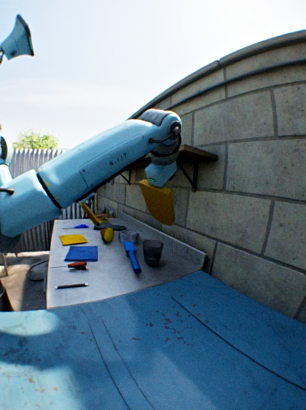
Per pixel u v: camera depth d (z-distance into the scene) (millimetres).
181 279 472
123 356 198
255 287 454
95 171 216
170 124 265
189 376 162
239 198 524
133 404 109
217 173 600
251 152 467
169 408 105
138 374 165
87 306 312
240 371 155
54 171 184
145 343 233
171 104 825
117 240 891
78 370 151
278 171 393
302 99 272
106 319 283
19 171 1766
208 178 641
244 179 501
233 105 497
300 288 316
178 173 804
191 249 680
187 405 109
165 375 166
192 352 212
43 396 83
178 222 820
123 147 230
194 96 646
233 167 536
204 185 662
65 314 270
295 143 331
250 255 483
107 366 171
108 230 857
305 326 206
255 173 463
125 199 1435
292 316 317
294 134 327
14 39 236
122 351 209
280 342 191
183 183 775
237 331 252
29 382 95
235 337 234
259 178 452
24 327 196
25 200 164
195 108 669
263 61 333
